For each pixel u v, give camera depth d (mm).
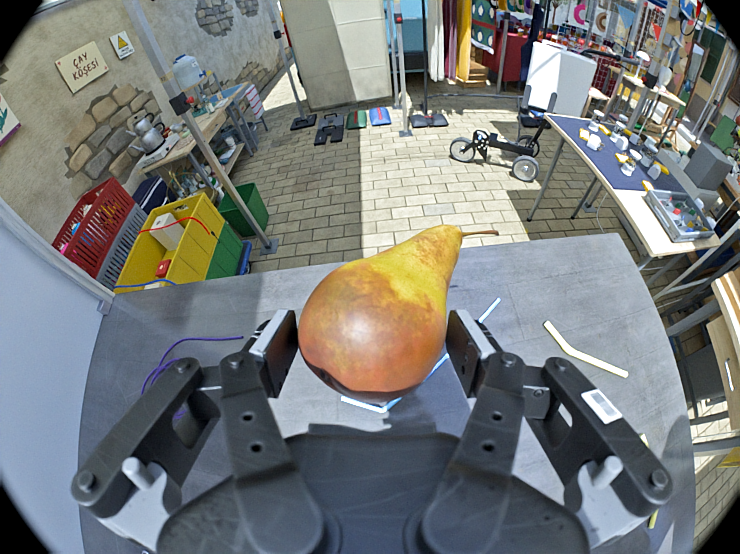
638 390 249
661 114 2389
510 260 398
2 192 392
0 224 162
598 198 1510
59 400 263
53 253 296
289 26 1601
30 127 473
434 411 298
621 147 731
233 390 62
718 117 1653
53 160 694
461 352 99
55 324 300
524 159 1504
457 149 1742
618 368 269
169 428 51
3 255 174
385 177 1799
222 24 2131
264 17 3260
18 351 191
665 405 220
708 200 674
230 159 1973
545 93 1107
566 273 371
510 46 2002
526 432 264
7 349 164
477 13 2143
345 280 103
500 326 344
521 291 367
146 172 1394
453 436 52
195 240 998
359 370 91
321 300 102
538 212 1485
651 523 125
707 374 564
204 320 406
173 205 1085
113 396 335
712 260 768
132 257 948
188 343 385
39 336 252
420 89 2684
